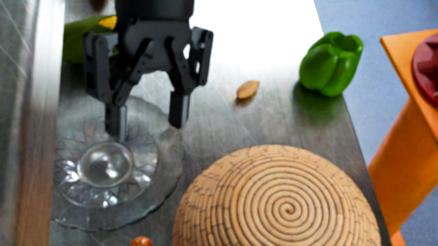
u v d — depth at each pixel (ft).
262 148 1.991
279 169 1.840
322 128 2.269
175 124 1.755
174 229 1.934
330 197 1.789
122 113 1.549
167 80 2.373
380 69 6.461
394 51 2.942
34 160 0.424
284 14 2.668
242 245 1.676
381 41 3.005
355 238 1.739
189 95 1.732
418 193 3.531
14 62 0.438
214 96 2.336
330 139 2.238
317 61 2.213
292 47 2.538
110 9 2.615
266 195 1.776
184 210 1.908
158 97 2.314
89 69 1.465
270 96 2.354
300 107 2.328
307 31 2.607
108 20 2.307
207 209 1.792
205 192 1.864
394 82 6.352
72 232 1.930
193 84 1.705
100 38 1.407
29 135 0.414
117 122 1.564
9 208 0.365
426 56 2.889
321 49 2.192
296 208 1.755
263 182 1.806
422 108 2.717
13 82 0.426
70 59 2.296
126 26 1.462
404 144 3.242
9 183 0.375
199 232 1.776
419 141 3.111
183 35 1.609
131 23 1.469
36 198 0.421
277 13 2.669
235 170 1.859
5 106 0.412
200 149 2.171
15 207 0.369
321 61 2.196
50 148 0.488
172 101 1.745
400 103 6.168
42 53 0.484
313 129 2.263
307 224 1.724
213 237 1.732
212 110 2.290
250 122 2.265
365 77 6.371
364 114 6.042
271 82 2.402
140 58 1.501
